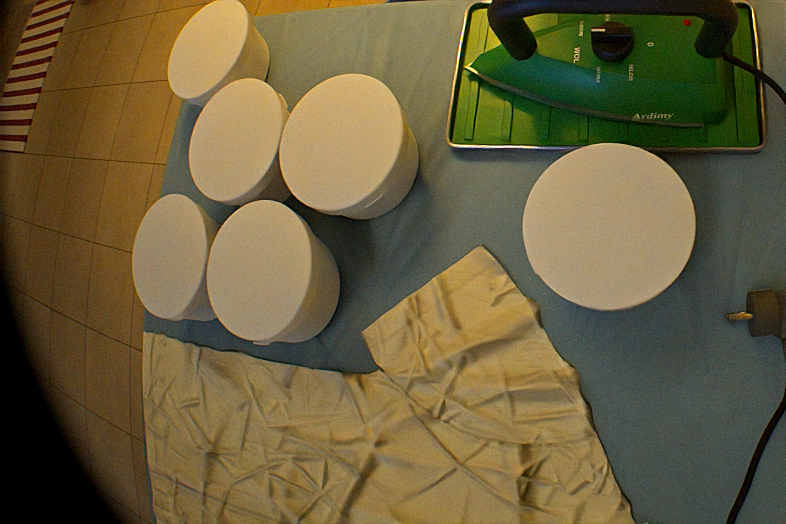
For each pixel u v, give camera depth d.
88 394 1.071
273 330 0.363
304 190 0.414
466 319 0.440
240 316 0.366
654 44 0.472
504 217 0.474
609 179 0.412
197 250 0.390
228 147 0.428
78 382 1.082
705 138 0.488
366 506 0.373
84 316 1.175
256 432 0.393
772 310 0.407
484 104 0.507
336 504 0.371
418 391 0.416
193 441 0.382
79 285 1.214
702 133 0.490
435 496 0.382
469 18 0.541
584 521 0.376
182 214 0.404
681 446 0.402
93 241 1.276
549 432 0.406
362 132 0.430
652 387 0.421
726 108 0.500
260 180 0.420
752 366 0.425
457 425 0.406
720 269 0.455
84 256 1.255
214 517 0.349
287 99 0.522
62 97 1.501
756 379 0.420
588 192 0.409
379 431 0.399
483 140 0.494
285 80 0.530
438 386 0.417
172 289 0.374
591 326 0.440
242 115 0.439
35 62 1.585
